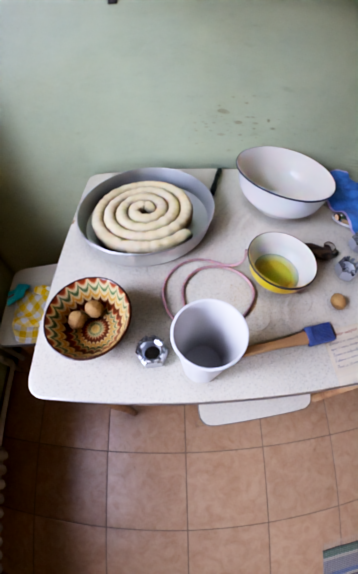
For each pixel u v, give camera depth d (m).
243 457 0.896
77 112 0.565
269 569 0.612
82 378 0.383
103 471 0.871
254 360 0.395
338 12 0.324
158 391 0.372
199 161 0.716
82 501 0.793
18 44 0.385
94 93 0.527
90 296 0.433
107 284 0.417
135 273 0.499
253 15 0.368
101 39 0.413
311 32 0.380
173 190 0.594
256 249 0.489
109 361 0.400
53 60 0.438
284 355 0.397
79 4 0.337
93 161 0.701
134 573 0.625
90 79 0.494
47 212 0.857
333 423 0.940
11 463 0.857
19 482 0.813
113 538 0.711
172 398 0.365
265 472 0.854
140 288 0.479
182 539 0.713
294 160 0.597
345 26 0.348
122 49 0.439
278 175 0.637
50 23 0.361
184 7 0.362
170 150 0.684
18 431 0.943
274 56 0.446
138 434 0.963
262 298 0.461
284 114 0.575
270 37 0.407
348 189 0.597
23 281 0.866
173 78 0.507
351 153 0.650
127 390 0.373
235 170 0.711
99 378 0.383
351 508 0.712
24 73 0.450
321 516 0.716
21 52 0.404
